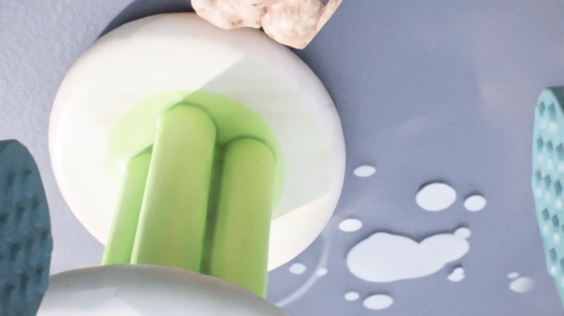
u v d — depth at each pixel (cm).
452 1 19.4
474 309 25.9
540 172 9.8
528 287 25.2
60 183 21.7
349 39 20.1
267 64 19.3
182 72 19.4
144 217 17.5
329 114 20.3
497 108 21.2
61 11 19.9
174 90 19.7
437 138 21.9
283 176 21.2
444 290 25.4
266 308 13.7
